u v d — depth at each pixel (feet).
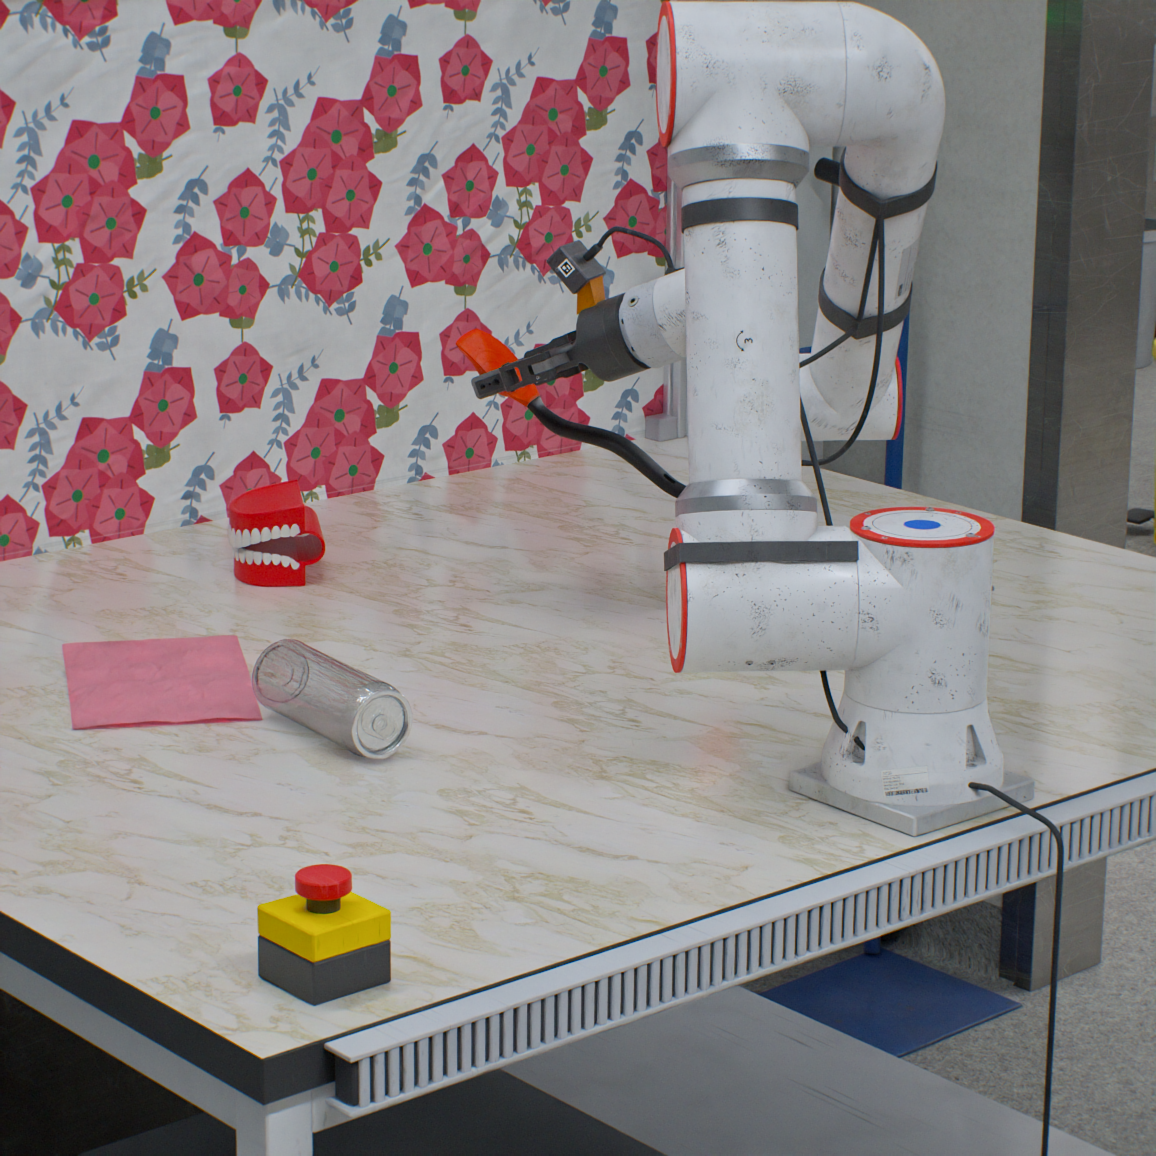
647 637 9.879
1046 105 13.740
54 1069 12.228
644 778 8.604
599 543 10.954
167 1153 9.608
